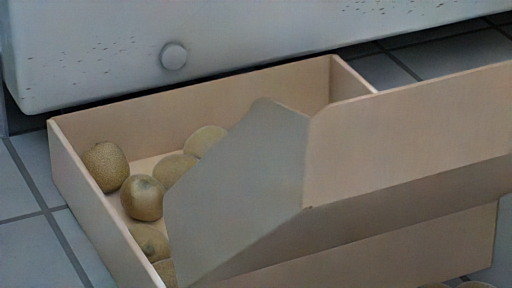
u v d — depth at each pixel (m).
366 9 1.402
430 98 0.739
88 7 1.257
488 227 1.151
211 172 0.892
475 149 0.784
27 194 1.282
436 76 1.489
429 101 0.740
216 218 0.904
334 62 1.372
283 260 1.043
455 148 0.775
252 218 0.839
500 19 1.615
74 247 1.206
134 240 1.089
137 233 1.140
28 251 1.201
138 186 1.211
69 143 1.224
